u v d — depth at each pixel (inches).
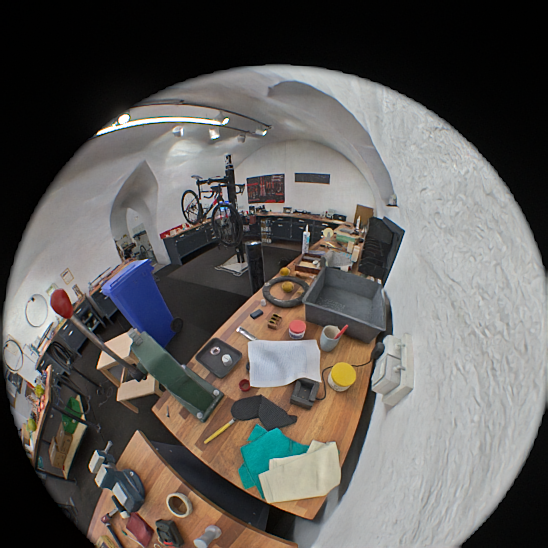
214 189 45.25
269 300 32.38
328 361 23.97
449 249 6.06
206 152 61.07
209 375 22.68
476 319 4.01
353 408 19.07
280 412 18.69
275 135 58.69
